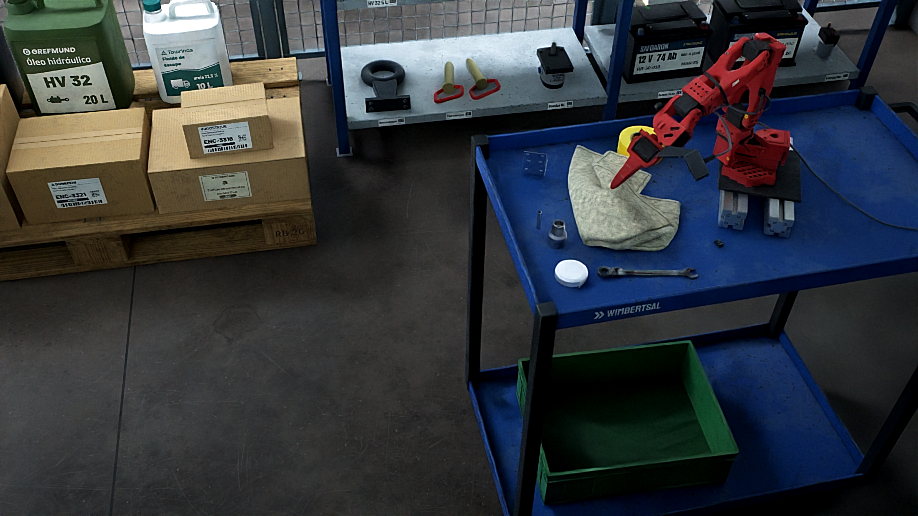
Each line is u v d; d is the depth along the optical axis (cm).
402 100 290.0
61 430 219.0
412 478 210.7
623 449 201.0
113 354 235.8
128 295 250.7
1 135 241.9
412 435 219.1
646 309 137.2
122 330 241.7
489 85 303.0
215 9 283.2
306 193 257.5
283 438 218.1
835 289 255.8
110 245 251.9
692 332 243.7
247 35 347.9
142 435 218.3
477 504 206.1
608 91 298.8
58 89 274.7
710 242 149.9
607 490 190.8
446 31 352.0
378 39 347.2
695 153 135.0
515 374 215.6
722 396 212.3
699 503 192.3
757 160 153.6
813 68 312.6
